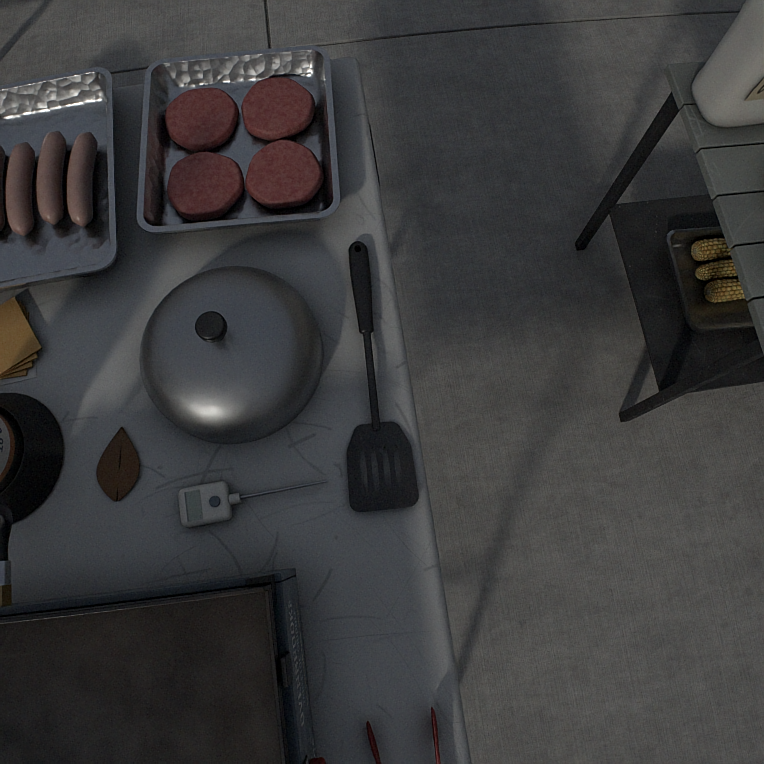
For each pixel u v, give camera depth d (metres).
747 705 1.234
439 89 1.674
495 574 1.313
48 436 0.633
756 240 0.854
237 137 0.754
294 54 0.751
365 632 0.595
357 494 0.624
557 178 1.594
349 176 0.741
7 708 0.453
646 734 1.220
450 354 1.454
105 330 0.683
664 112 1.025
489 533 1.338
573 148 1.621
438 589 0.608
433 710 0.558
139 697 0.457
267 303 0.619
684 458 1.385
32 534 0.619
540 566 1.318
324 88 0.738
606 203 1.316
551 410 1.416
